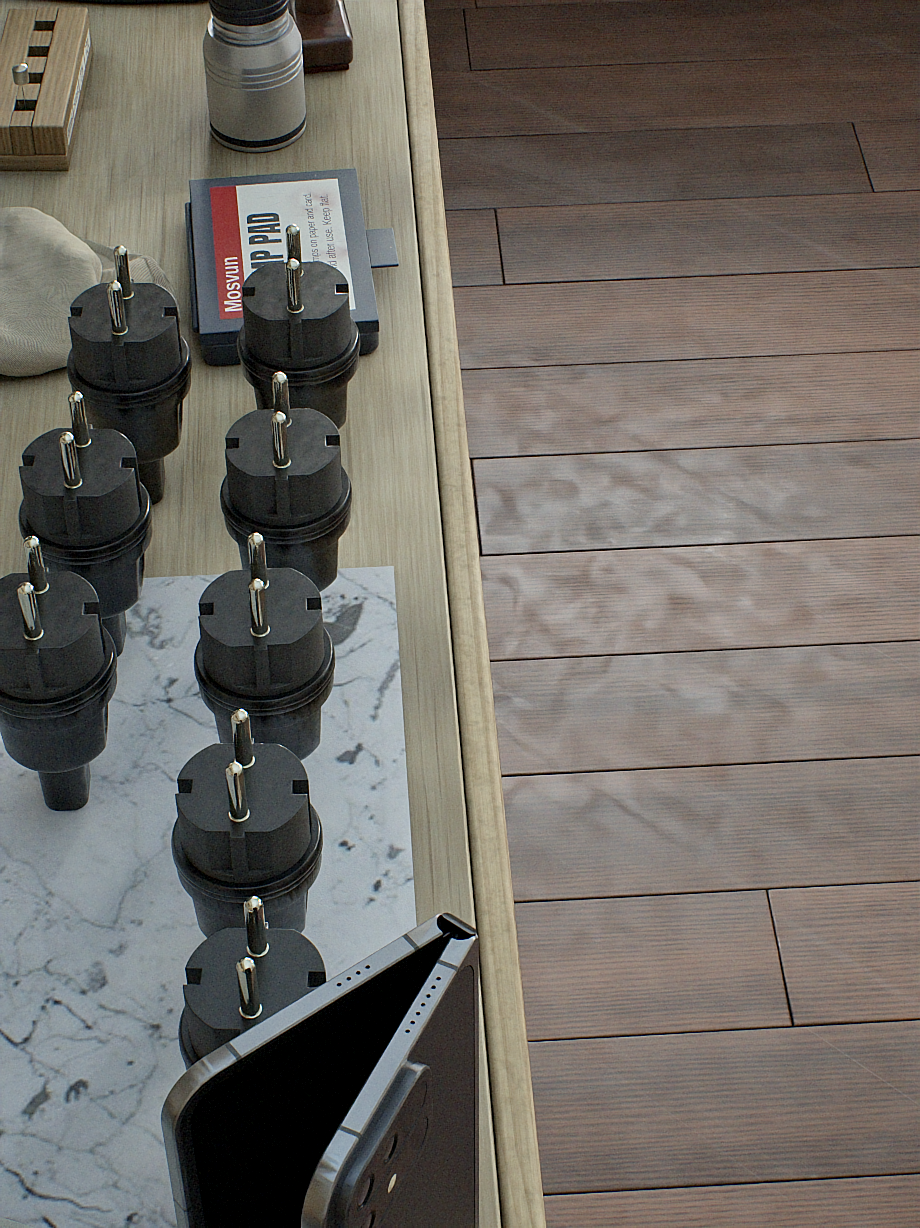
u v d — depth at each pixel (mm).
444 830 765
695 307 2411
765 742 2006
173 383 827
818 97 2670
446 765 784
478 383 2331
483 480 2234
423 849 760
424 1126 535
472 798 775
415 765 784
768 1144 1737
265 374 832
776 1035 1802
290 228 823
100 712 737
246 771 674
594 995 1829
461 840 762
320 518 774
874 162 2583
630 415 2297
